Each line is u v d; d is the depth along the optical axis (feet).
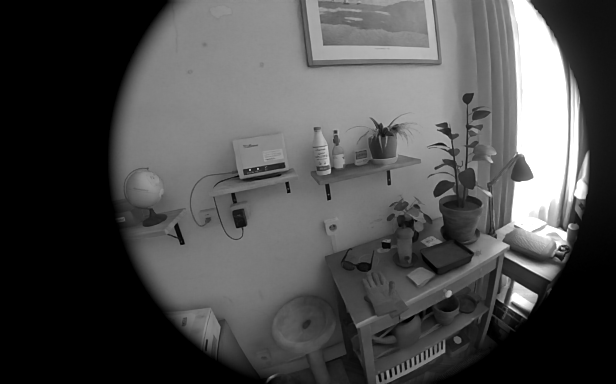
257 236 3.031
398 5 3.199
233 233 2.903
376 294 2.423
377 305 2.266
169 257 2.620
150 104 2.302
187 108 2.475
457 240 3.261
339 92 3.138
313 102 3.027
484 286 4.498
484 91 3.523
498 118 3.688
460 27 3.754
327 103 3.100
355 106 3.259
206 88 2.520
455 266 2.701
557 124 5.367
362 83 3.242
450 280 2.545
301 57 2.873
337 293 3.384
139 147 2.321
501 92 3.555
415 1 3.293
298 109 2.969
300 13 2.767
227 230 2.868
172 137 2.459
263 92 2.774
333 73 3.063
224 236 2.864
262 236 3.057
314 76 2.976
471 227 3.119
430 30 3.475
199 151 2.602
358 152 3.124
